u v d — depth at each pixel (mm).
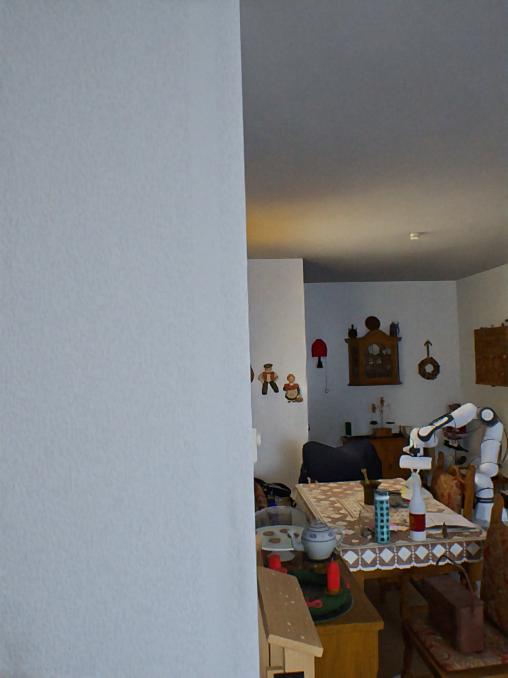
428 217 3501
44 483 1141
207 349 1181
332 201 3083
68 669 1130
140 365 1167
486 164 2524
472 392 6267
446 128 2106
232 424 1179
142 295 1173
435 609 2207
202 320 1182
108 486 1152
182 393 1173
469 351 6317
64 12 1182
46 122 1170
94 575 1142
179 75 1198
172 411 1169
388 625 3203
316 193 2923
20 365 1146
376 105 1898
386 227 3750
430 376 6493
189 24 1205
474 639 2035
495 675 1936
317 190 2870
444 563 2507
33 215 1160
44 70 1174
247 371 1186
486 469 3269
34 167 1164
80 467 1149
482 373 5985
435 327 6567
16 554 1131
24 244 1156
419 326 6551
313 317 6447
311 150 2306
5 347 1145
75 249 1165
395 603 3490
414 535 2557
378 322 6487
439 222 3642
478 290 6056
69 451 1148
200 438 1172
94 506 1148
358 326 6488
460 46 1530
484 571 2334
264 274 4812
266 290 4808
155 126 1190
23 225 1158
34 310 1153
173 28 1201
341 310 6478
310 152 2329
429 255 4867
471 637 2034
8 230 1155
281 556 2213
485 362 5855
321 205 3159
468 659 1990
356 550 2469
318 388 6420
